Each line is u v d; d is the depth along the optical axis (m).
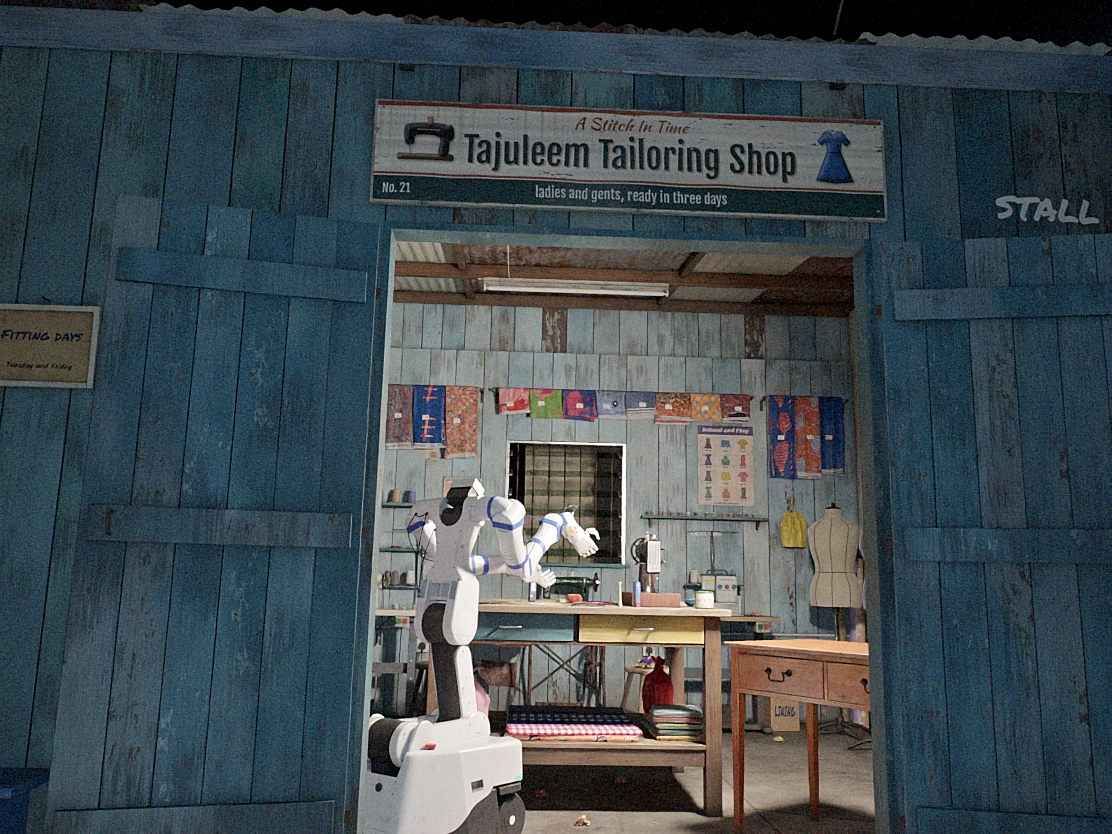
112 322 2.618
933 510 2.758
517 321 6.982
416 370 6.835
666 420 6.795
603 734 3.936
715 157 3.002
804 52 2.831
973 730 2.630
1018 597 2.675
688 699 6.491
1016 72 2.851
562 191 2.956
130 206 2.685
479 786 3.215
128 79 2.991
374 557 2.768
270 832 2.478
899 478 2.791
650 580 4.238
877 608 2.796
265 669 2.563
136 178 2.931
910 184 3.049
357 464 2.724
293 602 2.612
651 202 2.963
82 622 2.467
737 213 2.970
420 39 2.779
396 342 6.908
